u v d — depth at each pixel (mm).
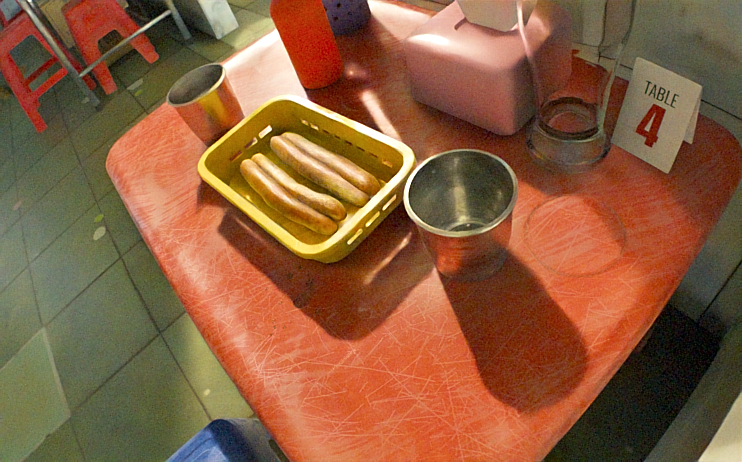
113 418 816
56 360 939
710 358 624
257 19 1707
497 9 364
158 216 442
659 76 300
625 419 615
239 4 1865
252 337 333
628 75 486
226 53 1592
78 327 983
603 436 610
